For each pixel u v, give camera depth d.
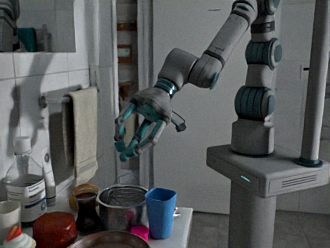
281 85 2.436
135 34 2.569
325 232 2.311
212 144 2.458
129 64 2.629
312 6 2.286
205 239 2.226
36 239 0.675
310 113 1.011
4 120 0.803
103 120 1.479
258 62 1.134
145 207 0.773
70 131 1.041
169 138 2.526
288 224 2.418
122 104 2.712
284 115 2.477
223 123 2.406
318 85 0.985
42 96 0.951
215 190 2.528
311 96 1.001
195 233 2.300
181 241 0.725
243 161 1.078
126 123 2.683
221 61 0.882
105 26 1.457
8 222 0.683
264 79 1.117
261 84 1.121
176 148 2.530
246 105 1.120
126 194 0.864
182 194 2.599
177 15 2.321
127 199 0.867
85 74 1.262
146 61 2.474
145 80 2.506
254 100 1.100
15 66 0.837
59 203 0.907
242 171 1.049
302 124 2.465
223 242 2.191
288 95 2.441
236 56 2.287
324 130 2.443
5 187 0.817
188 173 2.550
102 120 1.467
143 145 0.790
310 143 1.026
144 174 2.685
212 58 0.879
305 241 2.202
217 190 2.524
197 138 2.475
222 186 2.504
